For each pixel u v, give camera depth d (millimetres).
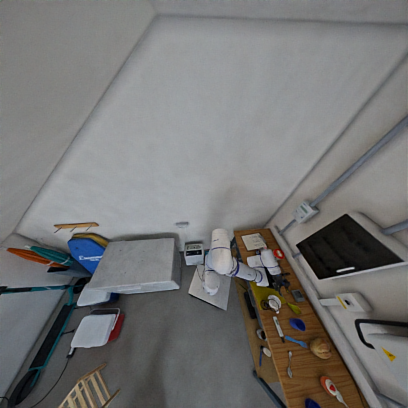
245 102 639
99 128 673
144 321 1615
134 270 1302
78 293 1825
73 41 261
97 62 369
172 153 817
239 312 1680
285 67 553
